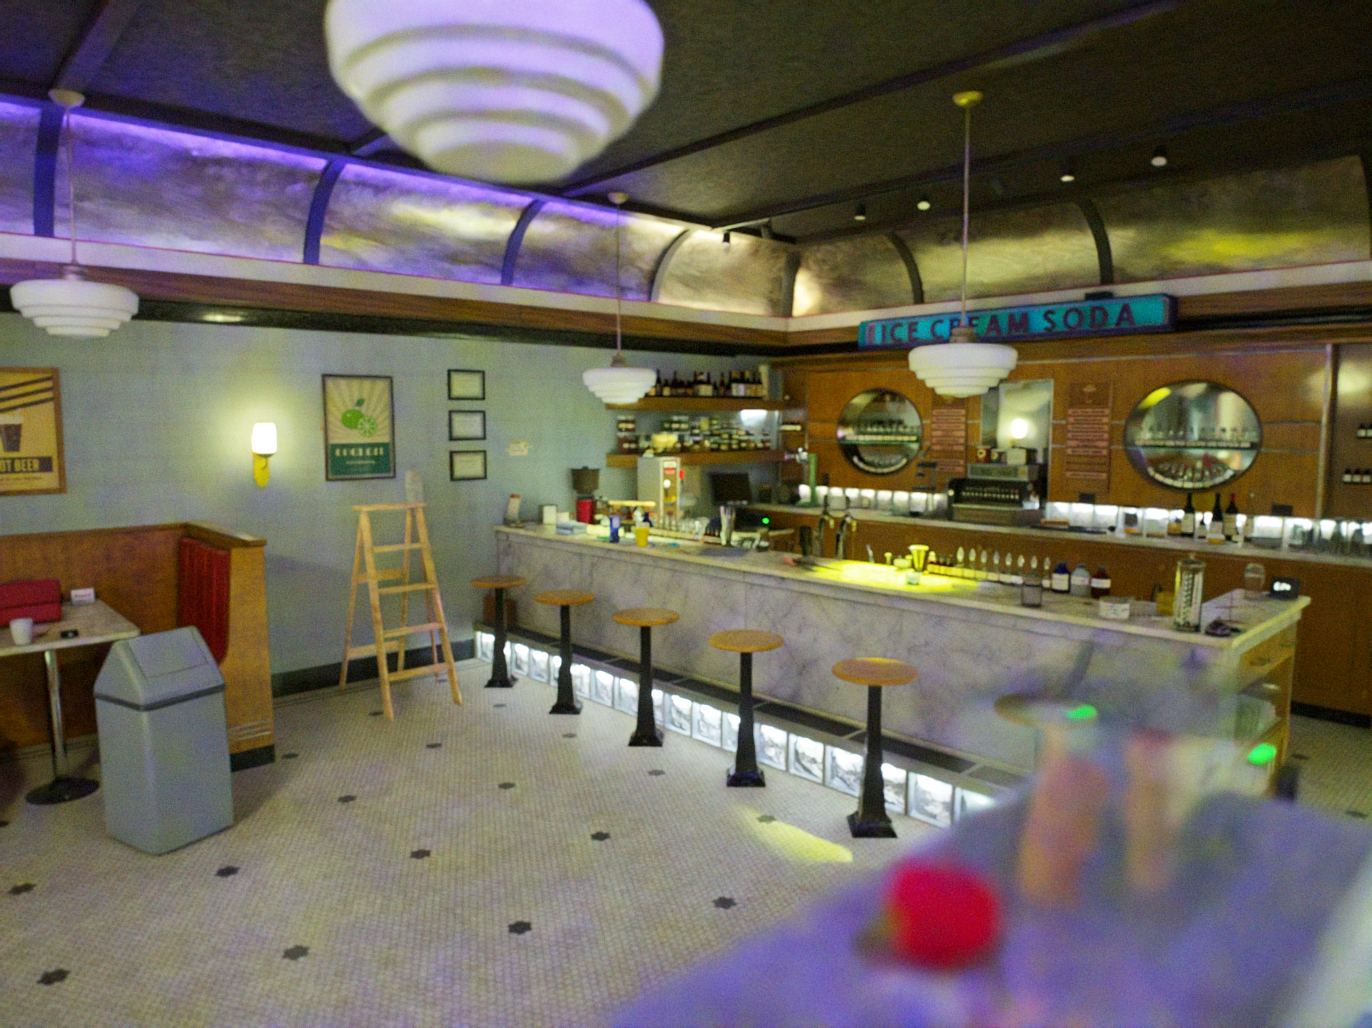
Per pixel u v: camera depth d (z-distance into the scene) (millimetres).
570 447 6948
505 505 6593
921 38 3320
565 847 3609
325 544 5707
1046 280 6268
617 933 2994
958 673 3883
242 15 3088
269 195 4849
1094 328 5853
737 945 695
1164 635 3211
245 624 4343
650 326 6853
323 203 5028
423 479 6134
